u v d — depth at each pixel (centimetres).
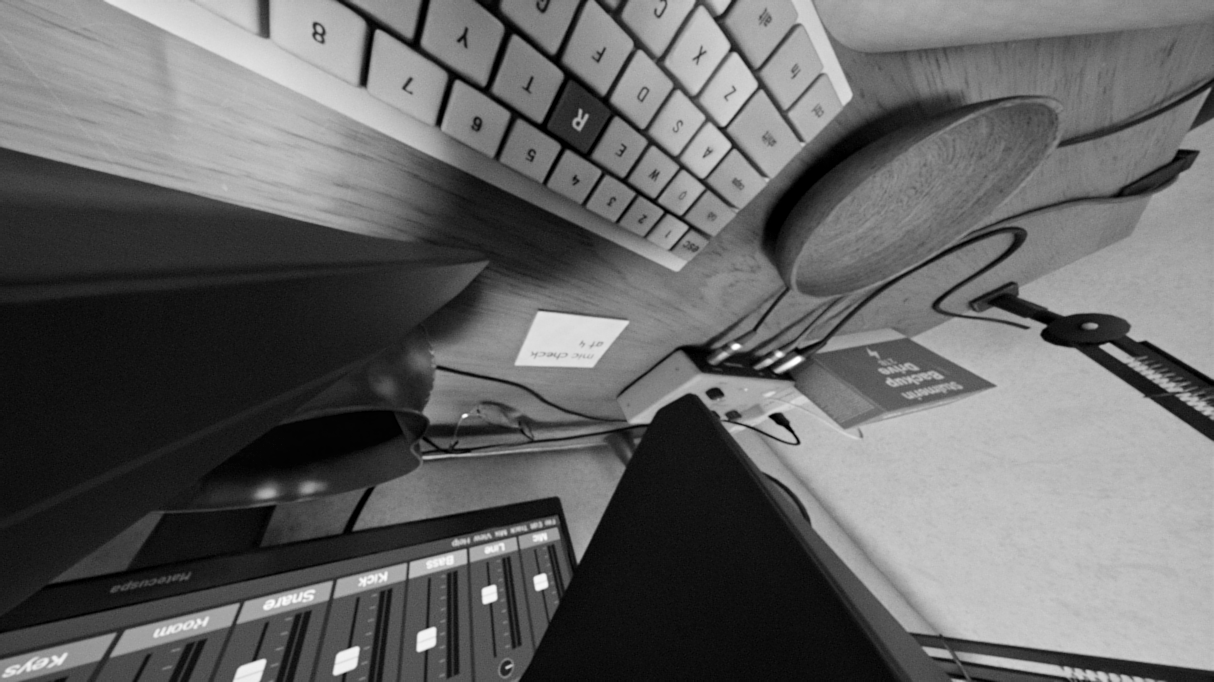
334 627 18.3
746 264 22.0
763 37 9.6
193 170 10.6
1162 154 22.6
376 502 36.0
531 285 18.8
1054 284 55.7
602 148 10.9
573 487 49.6
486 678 19.4
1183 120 20.1
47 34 7.7
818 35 10.6
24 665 13.6
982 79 14.5
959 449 61.2
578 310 21.9
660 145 11.5
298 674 16.5
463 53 8.1
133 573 16.8
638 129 11.4
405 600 20.6
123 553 25.3
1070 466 51.2
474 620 21.3
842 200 13.1
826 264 20.9
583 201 12.8
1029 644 51.3
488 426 36.3
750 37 9.5
